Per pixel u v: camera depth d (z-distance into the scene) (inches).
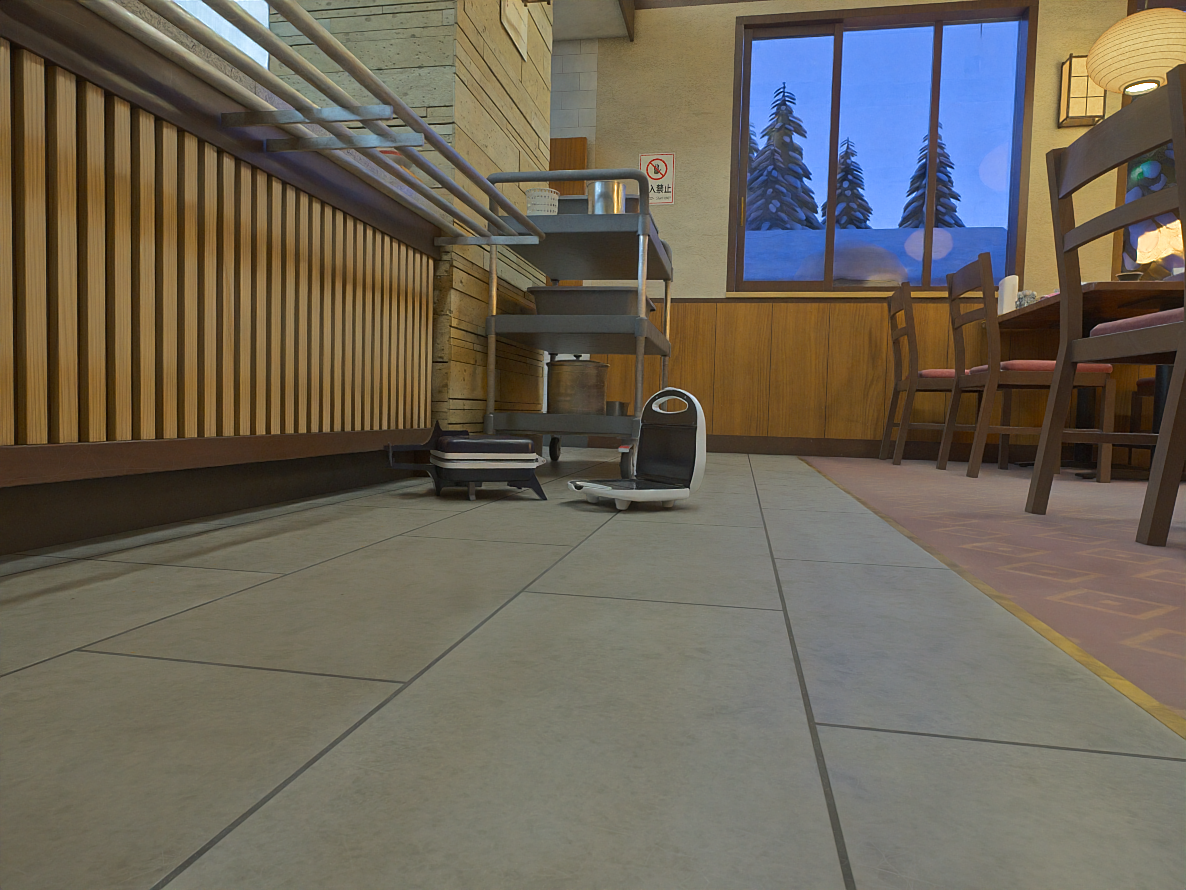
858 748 18.78
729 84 156.93
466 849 14.03
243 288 52.17
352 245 66.45
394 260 74.54
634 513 61.01
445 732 19.04
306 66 42.58
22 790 15.68
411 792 16.04
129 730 18.65
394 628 27.78
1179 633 30.04
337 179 63.27
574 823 15.01
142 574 35.18
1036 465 68.36
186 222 46.62
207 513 53.34
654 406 70.39
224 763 17.09
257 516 53.88
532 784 16.52
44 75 37.52
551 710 20.62
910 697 22.32
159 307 45.10
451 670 23.52
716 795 16.27
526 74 110.58
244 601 30.94
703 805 15.84
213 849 13.81
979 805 16.16
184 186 46.42
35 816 14.73
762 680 23.40
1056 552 48.11
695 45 157.85
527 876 13.27
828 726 20.06
